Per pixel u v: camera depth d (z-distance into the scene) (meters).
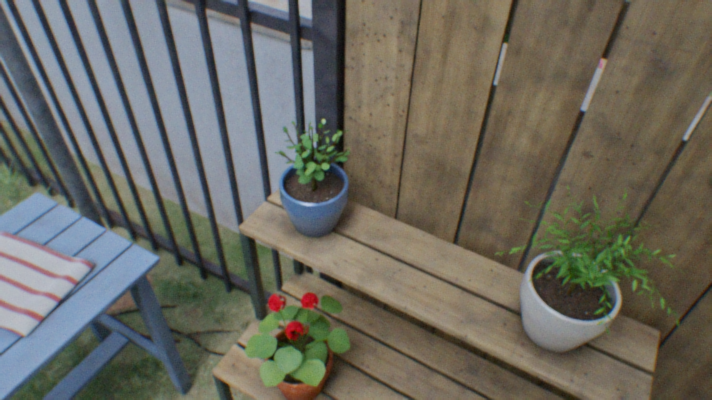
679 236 0.866
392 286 0.984
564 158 1.148
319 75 1.030
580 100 0.818
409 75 0.946
